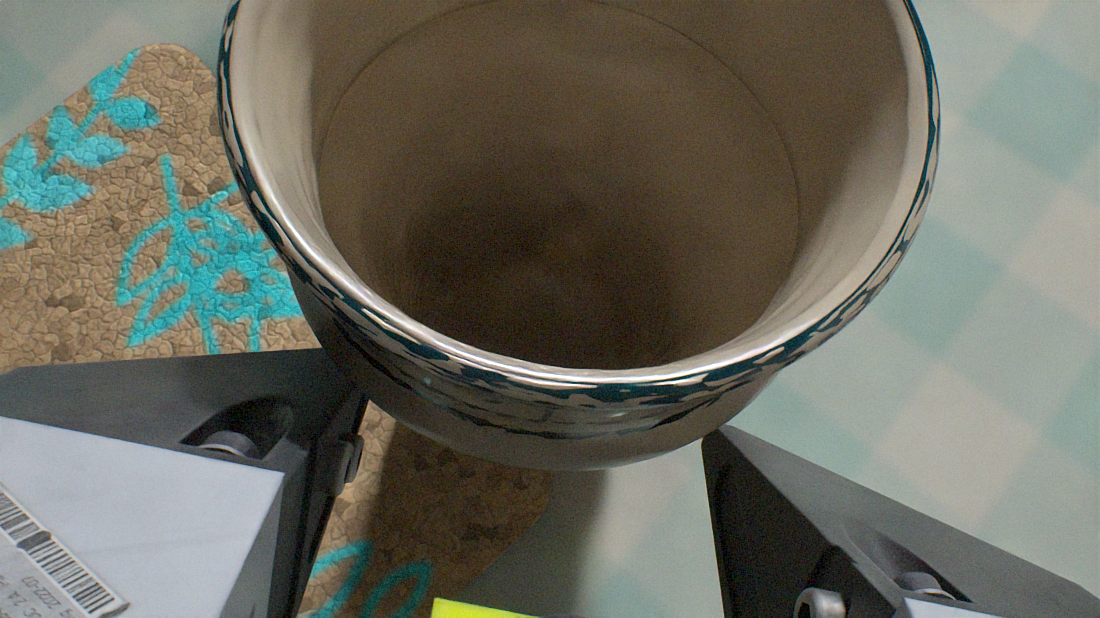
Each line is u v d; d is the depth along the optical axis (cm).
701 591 18.1
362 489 18.4
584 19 13.8
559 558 18.3
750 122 13.3
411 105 13.4
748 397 11.1
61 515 6.1
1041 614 8.3
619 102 14.4
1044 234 20.0
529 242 18.7
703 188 14.1
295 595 9.6
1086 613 8.7
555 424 9.8
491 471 18.5
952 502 18.4
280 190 8.4
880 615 7.8
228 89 8.6
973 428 18.8
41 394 8.0
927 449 18.7
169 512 6.4
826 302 8.4
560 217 17.6
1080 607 8.8
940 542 10.0
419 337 7.7
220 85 8.7
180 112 21.1
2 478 6.3
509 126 15.1
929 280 19.8
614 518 18.5
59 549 5.8
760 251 12.8
